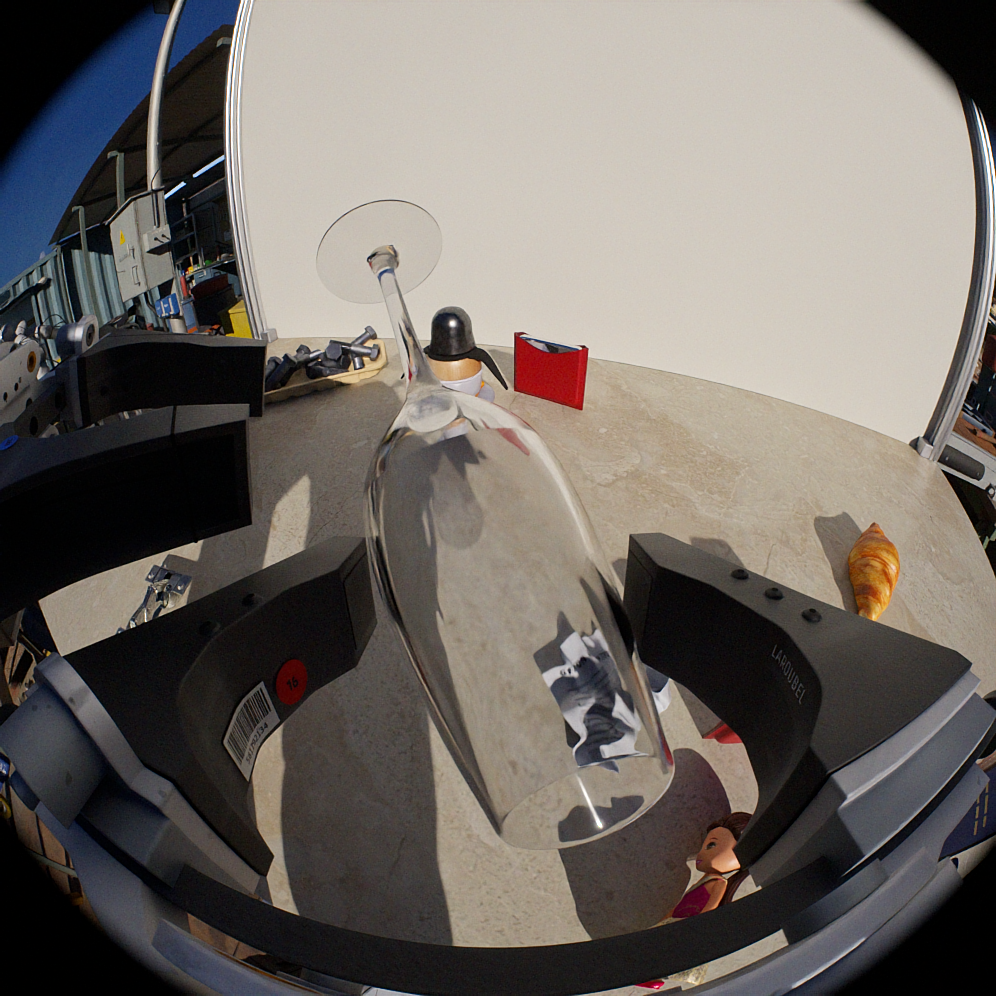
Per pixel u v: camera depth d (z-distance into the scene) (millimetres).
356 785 178
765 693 52
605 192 436
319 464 408
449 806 174
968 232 170
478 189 479
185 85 786
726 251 432
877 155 210
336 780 179
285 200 543
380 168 481
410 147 448
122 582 267
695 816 158
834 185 290
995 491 593
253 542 321
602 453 418
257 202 551
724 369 545
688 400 513
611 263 503
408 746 201
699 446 430
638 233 461
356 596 87
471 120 403
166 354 96
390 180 493
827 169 279
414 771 189
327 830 152
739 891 108
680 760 188
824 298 408
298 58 316
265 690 58
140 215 871
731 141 320
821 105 207
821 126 234
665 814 162
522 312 596
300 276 652
